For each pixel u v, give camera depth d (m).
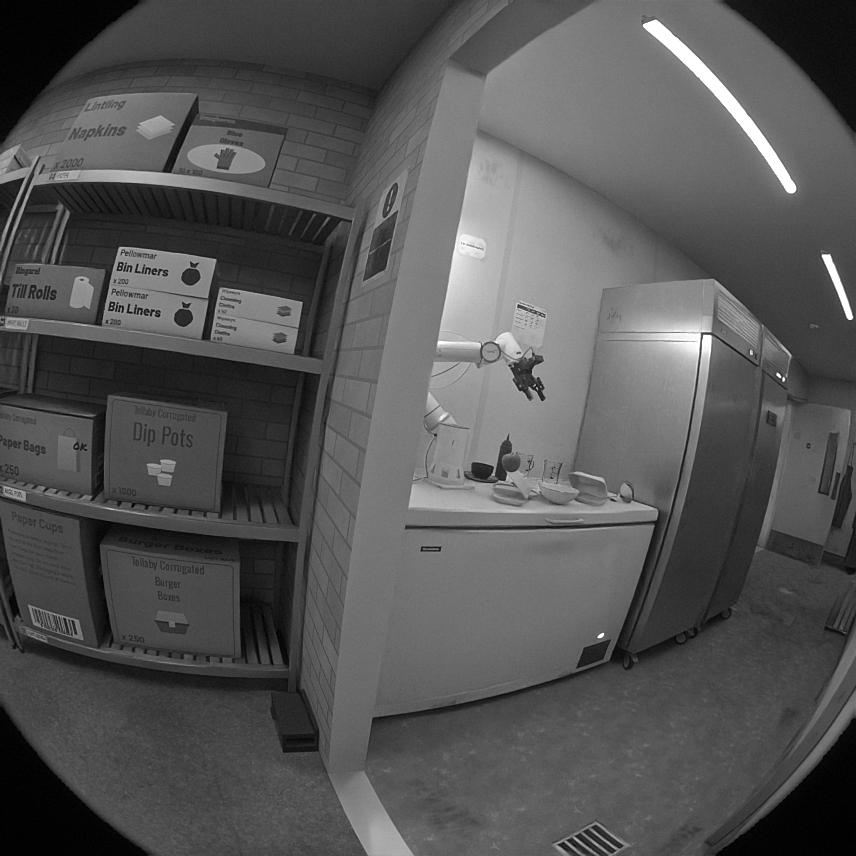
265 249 1.552
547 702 1.547
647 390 1.975
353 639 0.965
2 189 0.650
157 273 1.009
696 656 1.913
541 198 2.073
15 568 0.827
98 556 1.147
